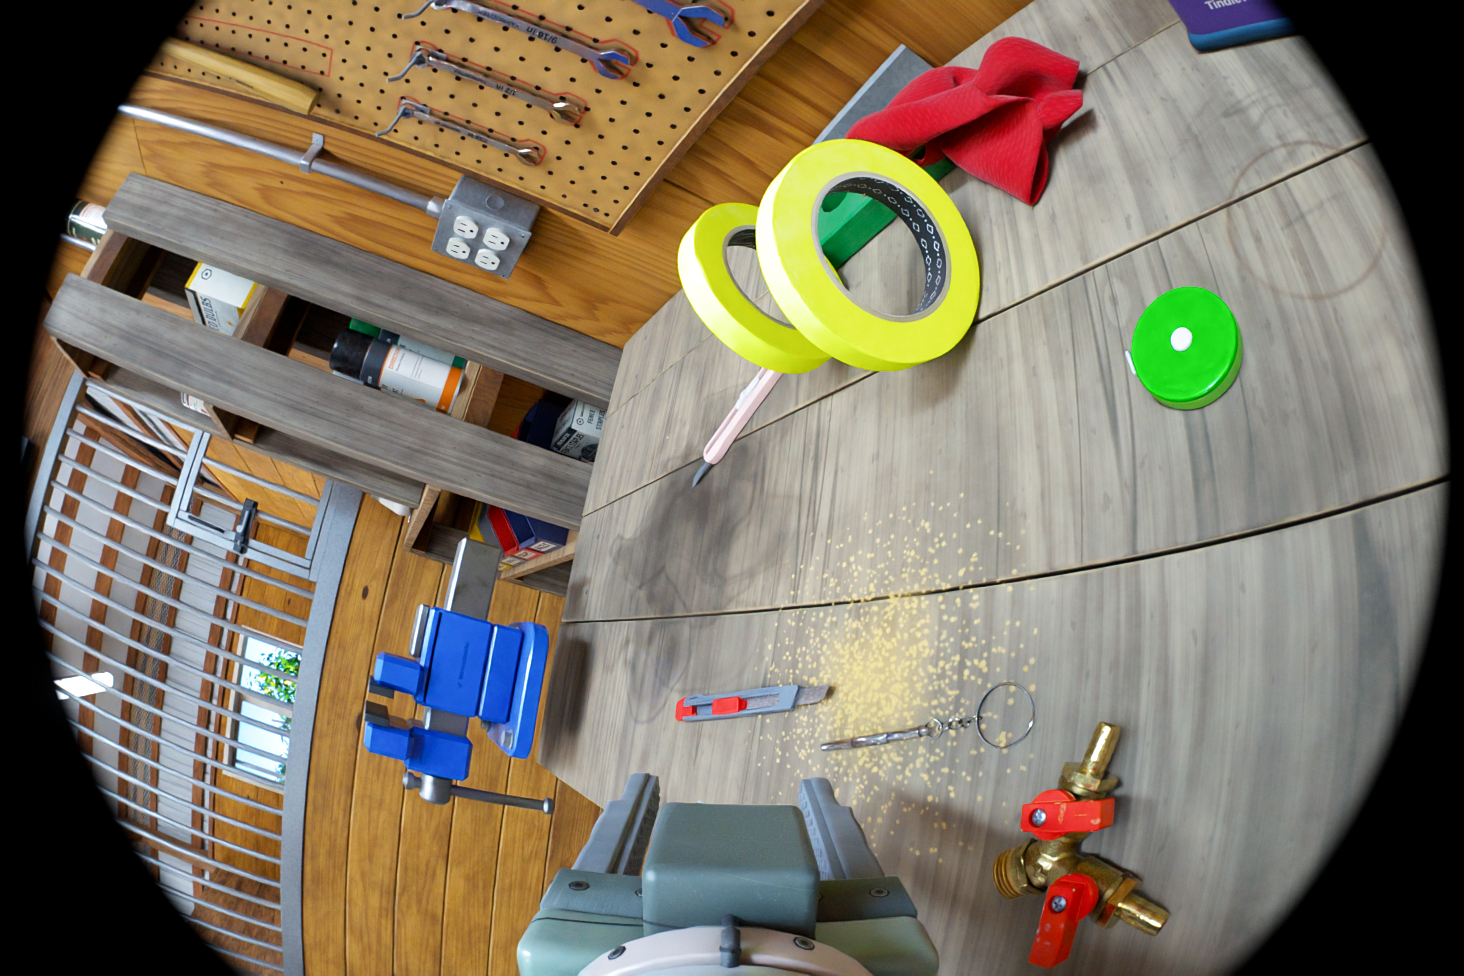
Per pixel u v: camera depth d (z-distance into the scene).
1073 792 0.170
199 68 0.380
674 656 0.482
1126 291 0.235
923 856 0.232
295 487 2.384
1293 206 0.160
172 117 0.437
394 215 0.684
